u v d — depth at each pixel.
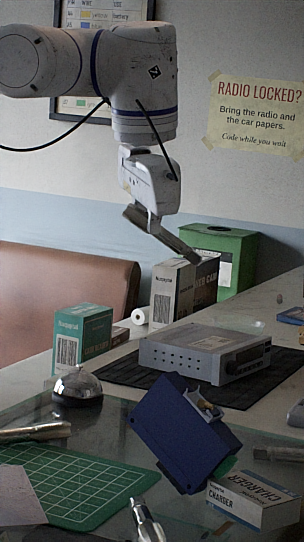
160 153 3.242
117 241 3.355
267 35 3.034
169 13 3.160
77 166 3.381
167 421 1.401
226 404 1.777
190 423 1.382
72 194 3.405
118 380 1.865
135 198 1.660
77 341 2.114
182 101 3.183
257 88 3.068
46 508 1.337
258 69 3.061
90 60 1.561
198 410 1.377
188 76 3.162
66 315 2.119
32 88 1.443
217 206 3.182
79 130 3.358
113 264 3.239
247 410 1.767
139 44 1.531
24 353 3.339
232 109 3.112
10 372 2.213
